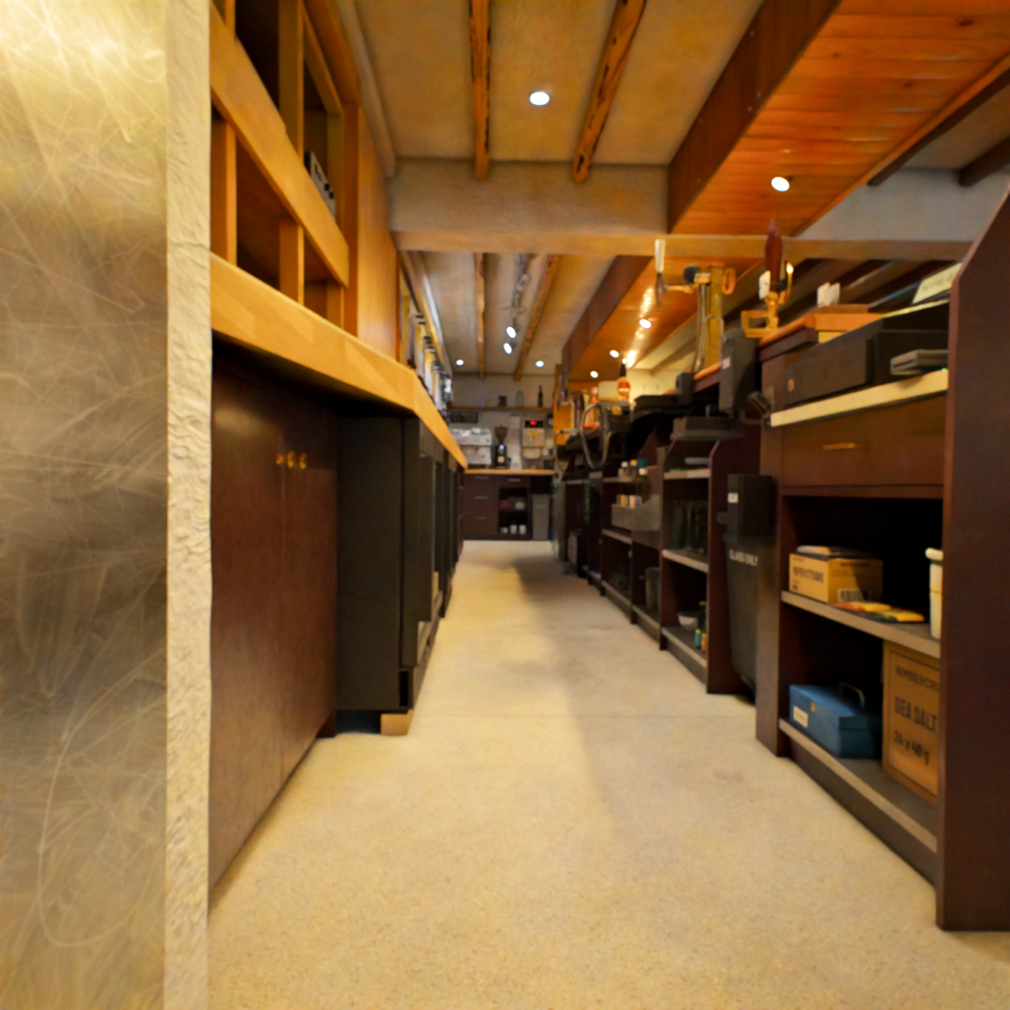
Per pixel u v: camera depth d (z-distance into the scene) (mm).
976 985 1028
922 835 1270
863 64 2138
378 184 3132
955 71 2175
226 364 1111
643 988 1004
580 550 5592
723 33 2516
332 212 2266
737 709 2278
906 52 2081
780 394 1867
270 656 1360
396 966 1042
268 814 1514
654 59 2666
